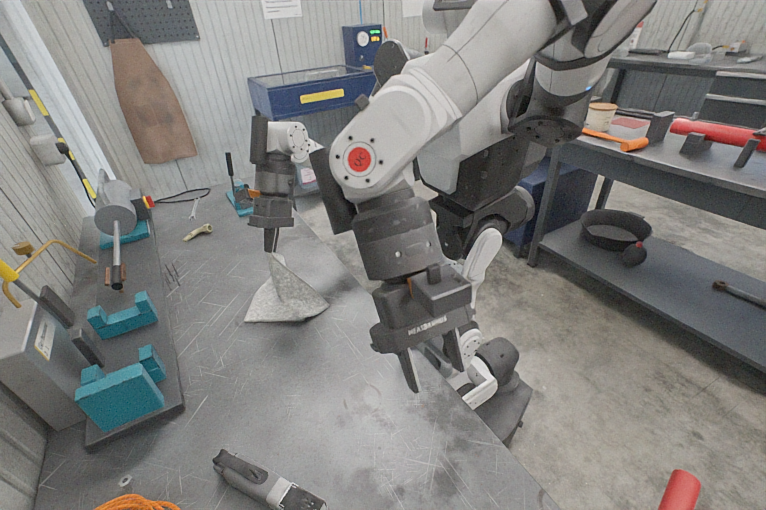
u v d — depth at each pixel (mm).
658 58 3452
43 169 1283
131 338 861
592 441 1517
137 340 855
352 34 3005
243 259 1136
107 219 1162
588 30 334
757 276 2282
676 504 483
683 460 1446
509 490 583
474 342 1129
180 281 1062
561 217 2546
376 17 3240
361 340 851
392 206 375
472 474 605
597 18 326
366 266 406
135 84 2582
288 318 914
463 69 340
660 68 3347
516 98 653
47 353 666
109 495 607
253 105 3046
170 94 2706
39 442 708
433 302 323
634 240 2296
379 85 915
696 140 1570
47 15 2291
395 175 363
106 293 1002
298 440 665
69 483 627
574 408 1637
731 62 3083
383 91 338
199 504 588
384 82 884
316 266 1088
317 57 3161
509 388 1518
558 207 2465
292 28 2960
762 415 1580
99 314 830
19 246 706
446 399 718
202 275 1080
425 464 621
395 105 336
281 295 938
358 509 571
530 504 566
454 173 786
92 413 641
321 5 2982
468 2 616
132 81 2564
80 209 1505
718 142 1552
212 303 978
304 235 1231
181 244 1224
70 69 2448
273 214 829
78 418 710
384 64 877
